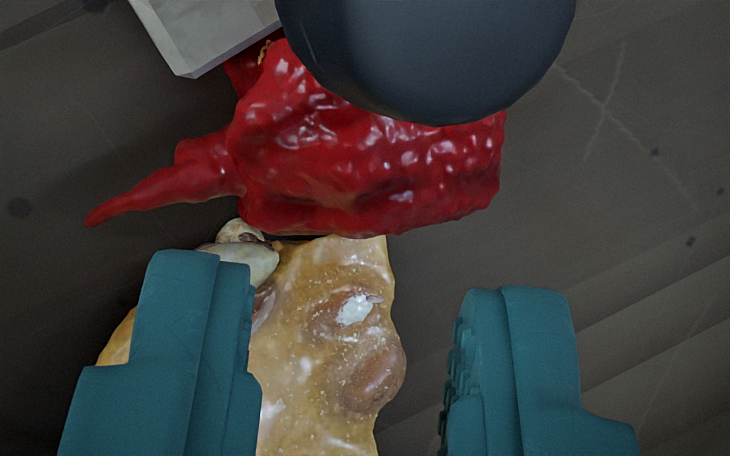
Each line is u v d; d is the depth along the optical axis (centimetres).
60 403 25.3
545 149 26.3
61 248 24.3
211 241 25.1
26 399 25.1
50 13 23.0
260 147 21.7
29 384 25.0
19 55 23.1
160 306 15.9
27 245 24.2
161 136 24.2
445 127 21.8
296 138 21.4
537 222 26.8
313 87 21.4
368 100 16.9
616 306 27.9
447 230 26.3
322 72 17.4
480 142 22.0
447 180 22.0
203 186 22.3
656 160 27.0
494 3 16.4
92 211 22.8
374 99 16.8
